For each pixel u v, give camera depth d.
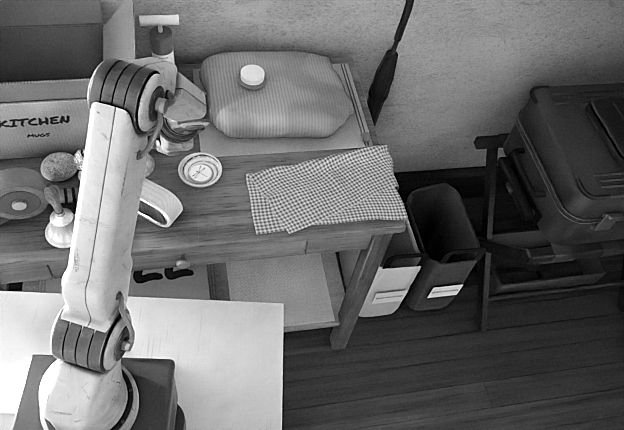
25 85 1.113
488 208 1.907
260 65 1.456
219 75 1.432
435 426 1.834
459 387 1.913
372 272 1.536
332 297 1.847
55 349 0.707
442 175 2.219
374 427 1.812
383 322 2.016
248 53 1.482
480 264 1.989
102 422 0.747
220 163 1.359
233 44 1.580
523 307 2.107
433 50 1.721
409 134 2.013
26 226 1.239
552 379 1.963
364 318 2.017
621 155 1.538
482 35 1.707
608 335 2.079
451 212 1.990
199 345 1.110
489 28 1.690
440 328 2.025
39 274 1.297
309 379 1.880
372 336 1.982
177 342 1.109
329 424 1.803
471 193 2.344
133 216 0.695
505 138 1.844
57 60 1.417
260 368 1.098
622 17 1.744
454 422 1.847
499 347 2.008
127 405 0.801
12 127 1.257
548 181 1.583
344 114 1.428
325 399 1.845
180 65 1.560
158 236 1.259
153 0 1.433
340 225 1.325
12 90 1.134
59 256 1.207
